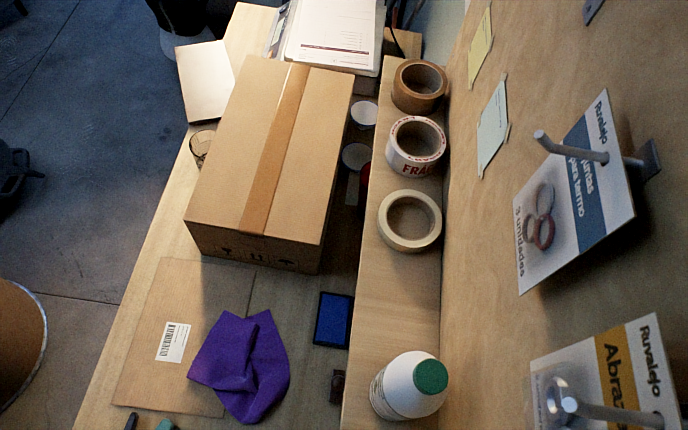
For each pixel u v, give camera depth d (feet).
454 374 1.736
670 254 0.727
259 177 2.798
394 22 5.714
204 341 2.816
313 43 3.730
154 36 8.007
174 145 6.927
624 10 0.966
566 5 1.254
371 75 3.674
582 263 0.976
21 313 4.995
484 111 1.859
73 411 5.053
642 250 0.794
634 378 0.666
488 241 1.587
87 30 7.909
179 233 3.169
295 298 3.028
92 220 6.188
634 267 0.808
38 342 5.227
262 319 2.933
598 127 0.863
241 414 2.638
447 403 1.767
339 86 3.246
